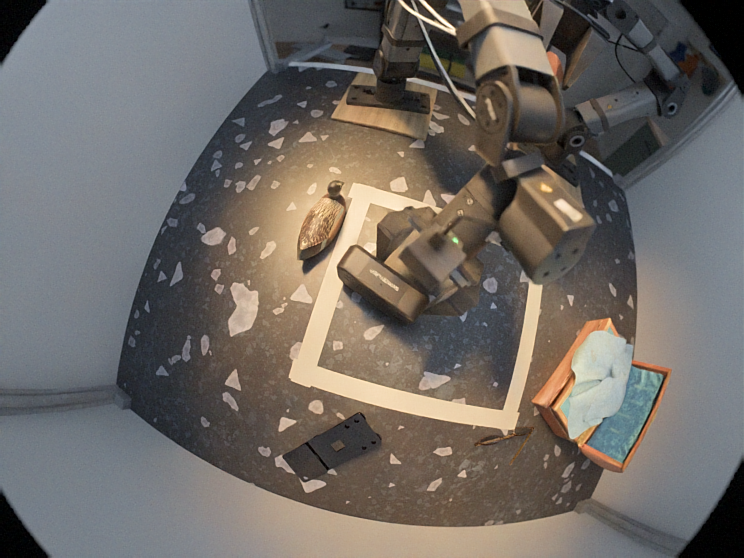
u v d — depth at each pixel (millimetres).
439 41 1535
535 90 132
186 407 344
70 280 221
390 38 287
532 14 142
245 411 349
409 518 307
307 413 353
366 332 384
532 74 134
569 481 309
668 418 195
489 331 387
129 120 246
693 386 157
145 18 142
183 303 386
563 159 425
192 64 306
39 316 157
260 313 387
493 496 314
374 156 459
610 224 450
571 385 302
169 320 378
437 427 351
